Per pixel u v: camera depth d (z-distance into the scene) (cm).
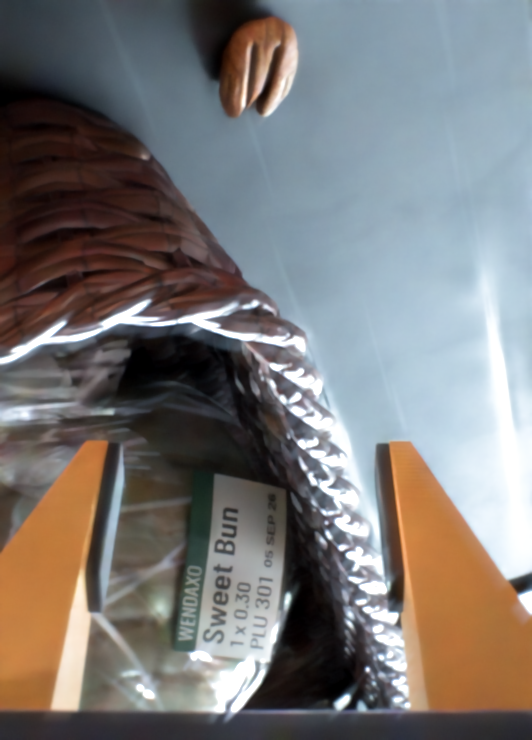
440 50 40.2
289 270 45.6
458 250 46.6
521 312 49.6
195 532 42.0
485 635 17.9
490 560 19.4
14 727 10.5
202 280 31.6
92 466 21.7
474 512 58.6
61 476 21.5
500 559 61.9
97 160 36.4
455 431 54.1
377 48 39.7
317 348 48.8
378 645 44.9
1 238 33.9
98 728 10.5
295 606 60.0
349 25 38.9
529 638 17.8
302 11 38.2
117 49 37.9
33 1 36.2
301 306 47.0
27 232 33.7
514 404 53.6
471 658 17.5
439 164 43.5
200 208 42.8
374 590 41.9
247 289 32.0
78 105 39.0
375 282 46.9
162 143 40.6
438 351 50.3
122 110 39.5
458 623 18.1
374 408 52.0
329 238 44.9
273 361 33.2
